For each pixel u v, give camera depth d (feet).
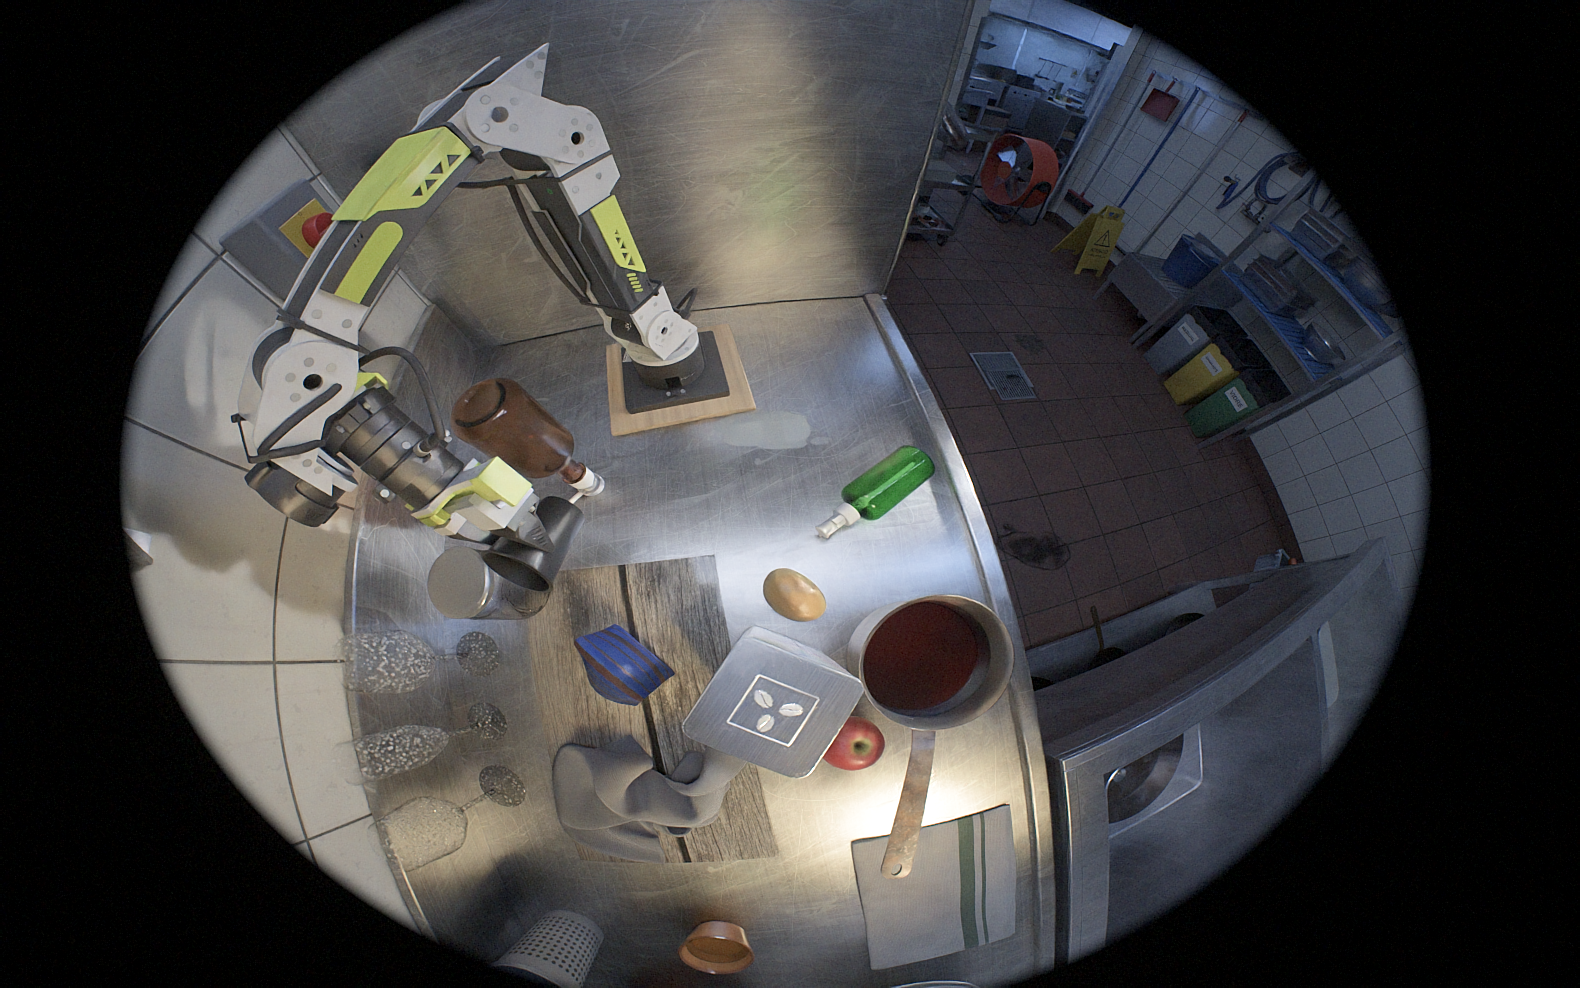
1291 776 0.962
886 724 1.275
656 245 1.613
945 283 6.443
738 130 1.092
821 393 1.872
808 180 1.368
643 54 0.717
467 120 0.391
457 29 0.428
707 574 1.515
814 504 1.642
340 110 0.503
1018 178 6.989
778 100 0.975
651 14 0.572
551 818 1.053
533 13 0.467
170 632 0.331
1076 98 11.085
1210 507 4.646
